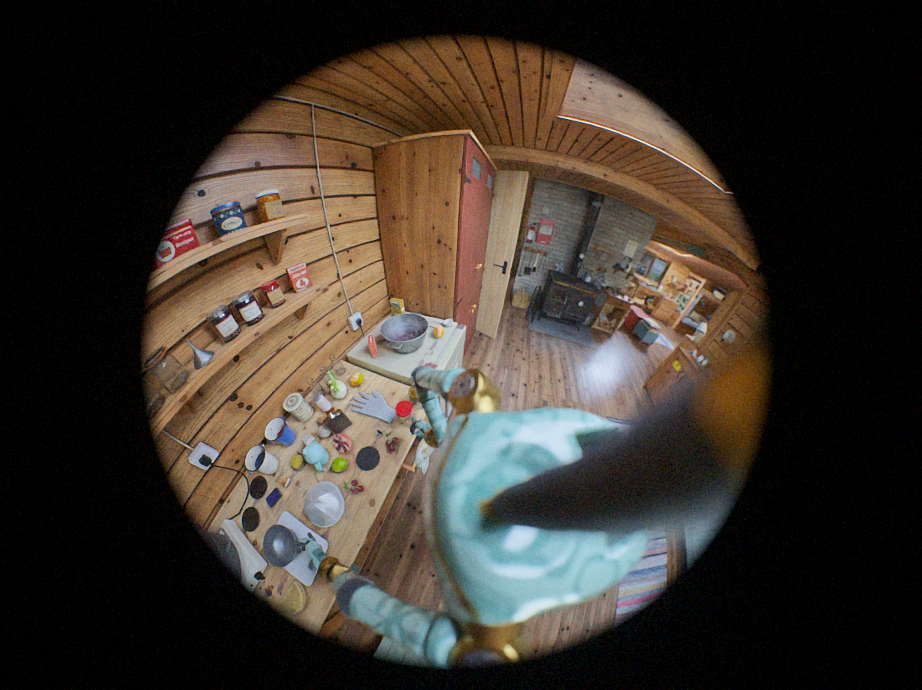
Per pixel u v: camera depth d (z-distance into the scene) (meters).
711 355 1.128
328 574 0.216
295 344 0.679
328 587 0.253
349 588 0.134
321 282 0.730
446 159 0.620
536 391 1.867
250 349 0.474
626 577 0.523
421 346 1.037
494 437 0.196
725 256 0.866
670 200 0.717
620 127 0.359
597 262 2.492
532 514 0.081
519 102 0.421
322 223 0.613
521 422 0.211
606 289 2.569
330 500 0.438
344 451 0.595
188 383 0.200
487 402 0.272
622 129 0.361
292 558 0.251
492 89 0.359
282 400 0.649
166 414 0.136
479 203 0.990
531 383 1.947
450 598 0.096
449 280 1.065
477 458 0.179
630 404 1.729
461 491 0.156
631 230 1.931
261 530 0.308
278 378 0.618
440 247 0.941
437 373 0.400
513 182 1.258
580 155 0.807
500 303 2.103
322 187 0.527
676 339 3.145
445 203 0.771
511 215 1.459
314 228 0.590
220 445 0.355
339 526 0.411
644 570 0.510
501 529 0.137
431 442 0.508
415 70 0.252
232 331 0.339
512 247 1.640
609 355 2.409
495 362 2.161
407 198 0.794
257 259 0.415
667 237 1.901
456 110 0.548
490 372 2.039
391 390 0.859
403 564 0.741
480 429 0.212
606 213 1.954
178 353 0.220
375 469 0.583
